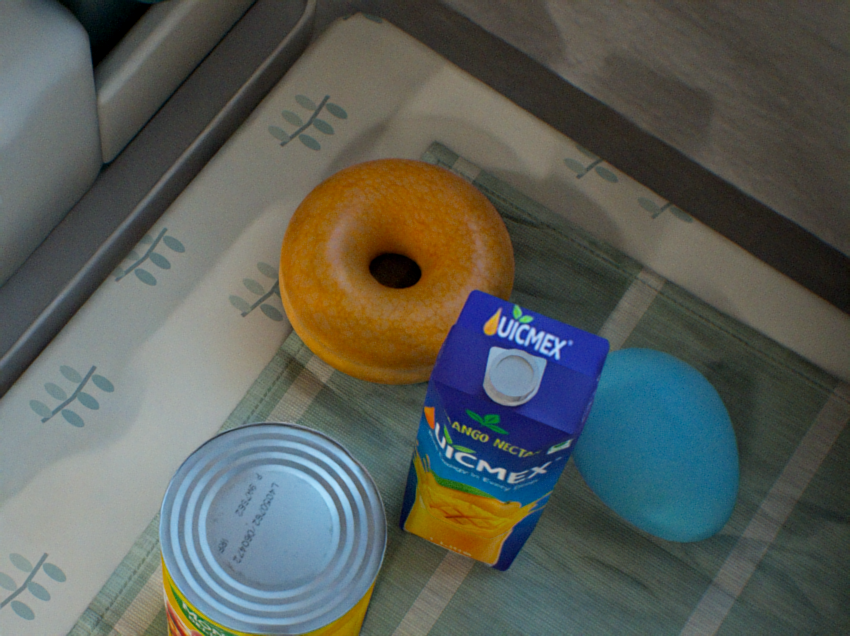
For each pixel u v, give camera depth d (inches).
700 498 25.13
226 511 22.67
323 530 22.59
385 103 29.43
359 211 26.92
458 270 26.55
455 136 29.23
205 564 22.41
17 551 26.64
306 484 22.83
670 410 25.01
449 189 27.04
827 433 27.44
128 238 29.51
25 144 26.14
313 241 26.67
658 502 25.22
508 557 26.05
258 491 22.78
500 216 28.68
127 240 29.53
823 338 28.05
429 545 26.72
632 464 25.14
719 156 30.36
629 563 26.66
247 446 23.02
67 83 26.15
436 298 26.35
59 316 28.98
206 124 30.86
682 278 28.39
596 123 31.91
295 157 29.05
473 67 33.03
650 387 25.17
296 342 27.86
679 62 29.03
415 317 26.21
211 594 22.27
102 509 26.89
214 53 31.36
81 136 27.76
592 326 28.00
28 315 29.54
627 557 26.69
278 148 29.11
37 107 25.85
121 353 27.79
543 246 28.50
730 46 27.92
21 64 25.60
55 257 29.92
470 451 22.24
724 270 28.45
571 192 28.90
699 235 28.66
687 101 29.71
